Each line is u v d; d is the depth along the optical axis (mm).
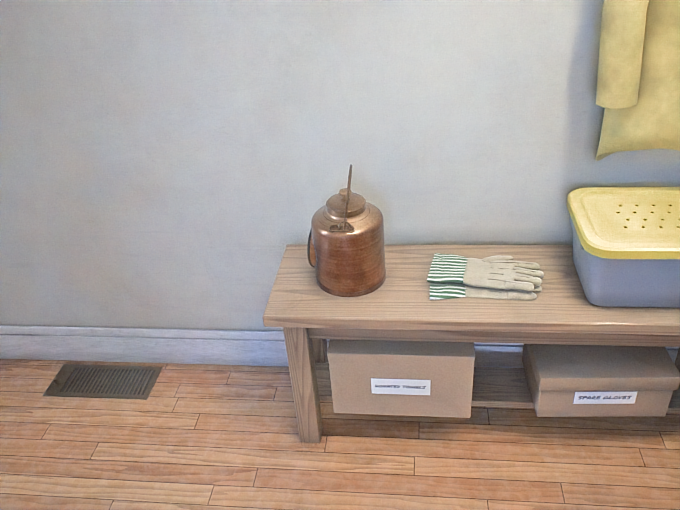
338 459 1602
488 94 1392
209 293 1794
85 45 1430
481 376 1647
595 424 1641
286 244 1672
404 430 1666
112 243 1733
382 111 1440
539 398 1490
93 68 1458
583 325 1303
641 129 1285
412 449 1613
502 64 1352
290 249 1610
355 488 1527
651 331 1293
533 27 1304
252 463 1610
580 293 1381
